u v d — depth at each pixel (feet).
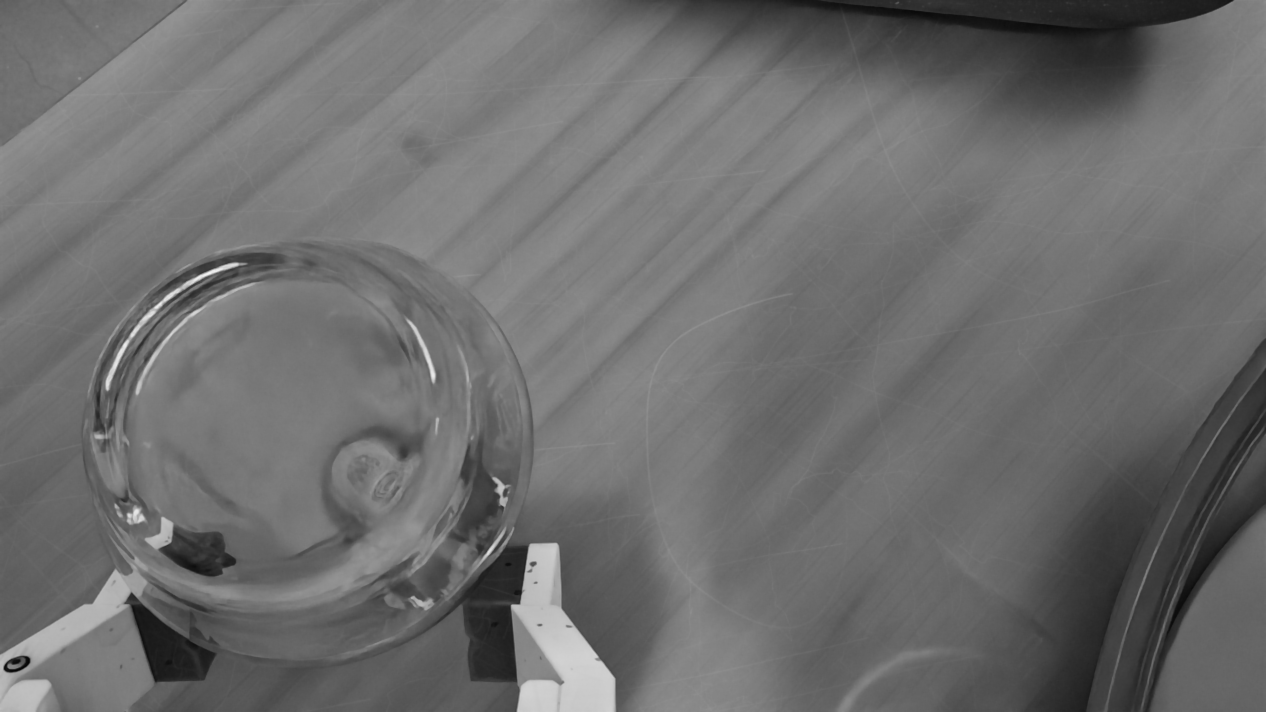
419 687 0.922
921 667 0.944
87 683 0.558
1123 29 1.111
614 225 1.034
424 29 1.077
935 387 1.007
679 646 0.939
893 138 1.069
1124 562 0.974
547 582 0.581
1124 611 0.893
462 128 1.052
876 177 1.058
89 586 0.931
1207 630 0.882
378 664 0.925
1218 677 0.829
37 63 3.742
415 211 1.029
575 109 1.063
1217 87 1.098
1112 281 1.041
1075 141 1.077
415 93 1.060
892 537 0.971
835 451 0.988
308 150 1.040
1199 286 1.044
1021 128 1.078
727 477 0.978
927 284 1.033
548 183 1.042
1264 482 0.998
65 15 3.792
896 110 1.077
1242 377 0.884
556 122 1.058
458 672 0.926
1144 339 1.028
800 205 1.047
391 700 0.918
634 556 0.957
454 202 1.033
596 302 1.014
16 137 1.030
